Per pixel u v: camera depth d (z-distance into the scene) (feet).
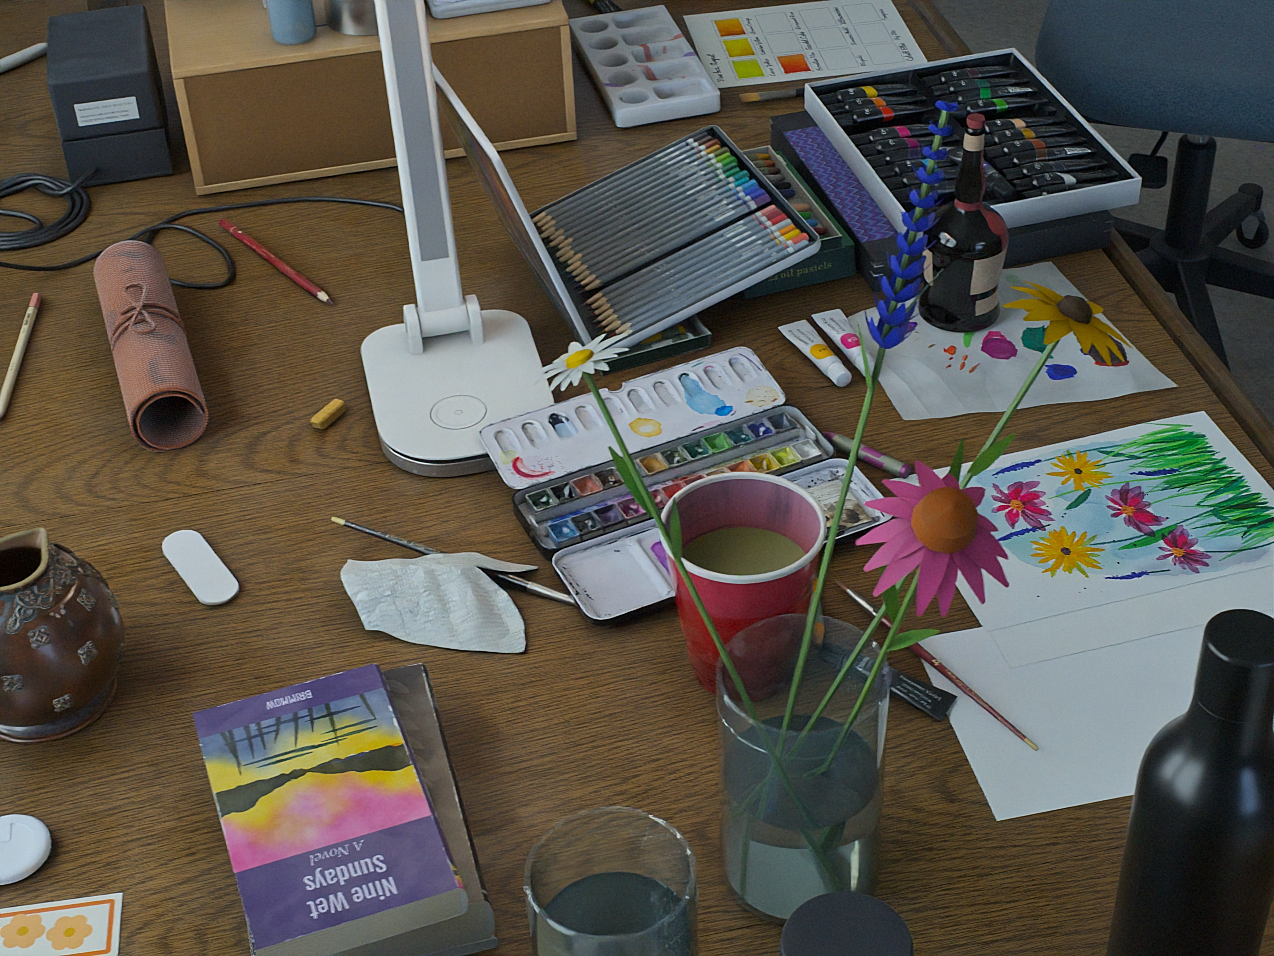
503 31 5.453
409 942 3.425
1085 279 5.070
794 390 4.745
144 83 5.463
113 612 3.914
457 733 3.902
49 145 5.820
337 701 3.701
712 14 6.327
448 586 4.149
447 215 4.691
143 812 3.771
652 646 4.074
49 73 5.437
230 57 5.352
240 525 4.427
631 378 4.807
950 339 4.879
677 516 3.200
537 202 5.466
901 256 3.260
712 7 6.371
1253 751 2.831
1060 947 3.449
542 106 5.624
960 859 3.609
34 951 3.520
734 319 4.988
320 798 3.514
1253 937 3.041
